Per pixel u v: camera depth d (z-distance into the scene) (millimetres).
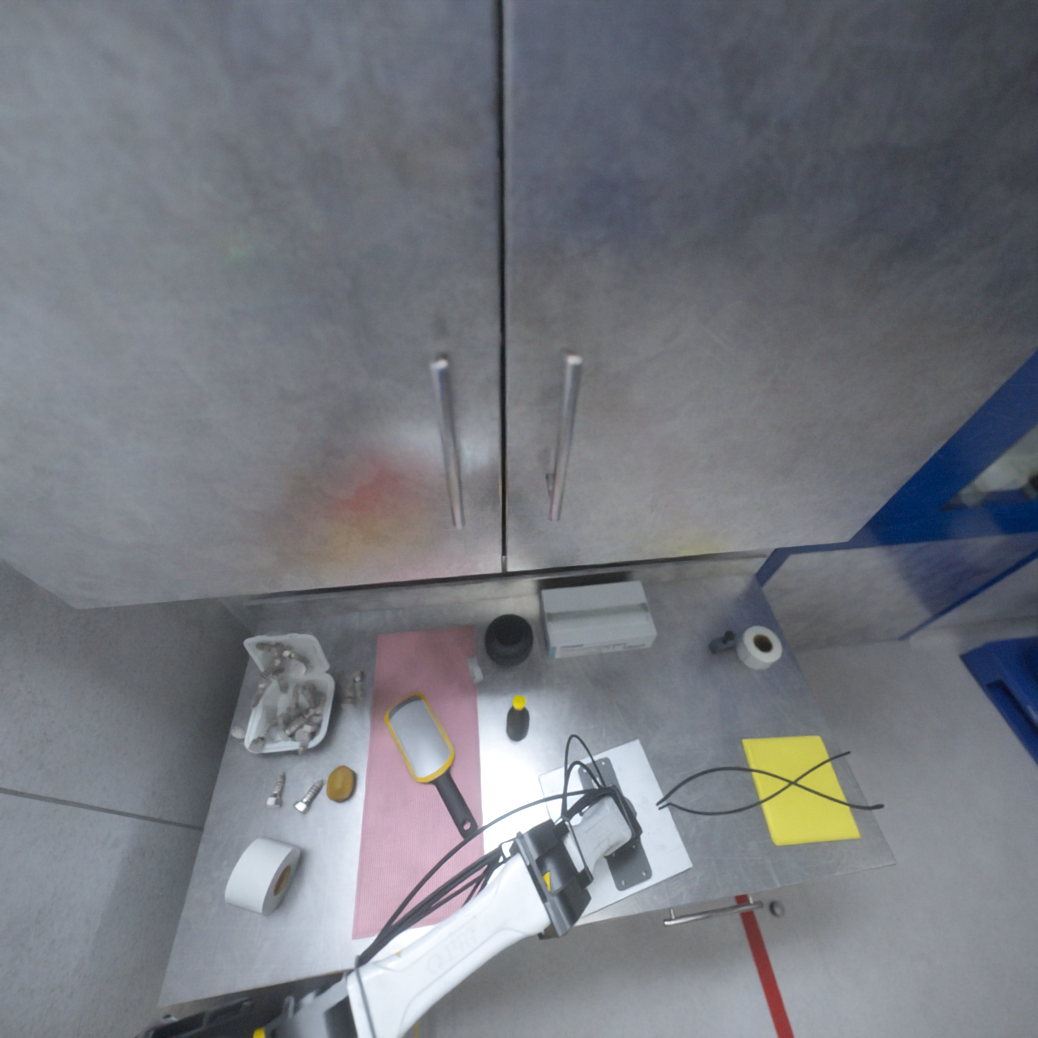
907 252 335
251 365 333
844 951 1442
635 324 350
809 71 248
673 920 868
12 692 574
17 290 276
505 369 369
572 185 274
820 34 237
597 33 225
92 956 658
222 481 413
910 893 1543
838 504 583
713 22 228
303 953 735
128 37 206
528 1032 1296
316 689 984
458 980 421
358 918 762
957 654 2106
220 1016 473
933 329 392
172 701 859
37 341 300
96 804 682
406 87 231
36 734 600
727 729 988
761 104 256
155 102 223
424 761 892
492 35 221
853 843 870
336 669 1021
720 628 1137
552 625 1038
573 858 572
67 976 619
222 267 282
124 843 728
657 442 452
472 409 390
